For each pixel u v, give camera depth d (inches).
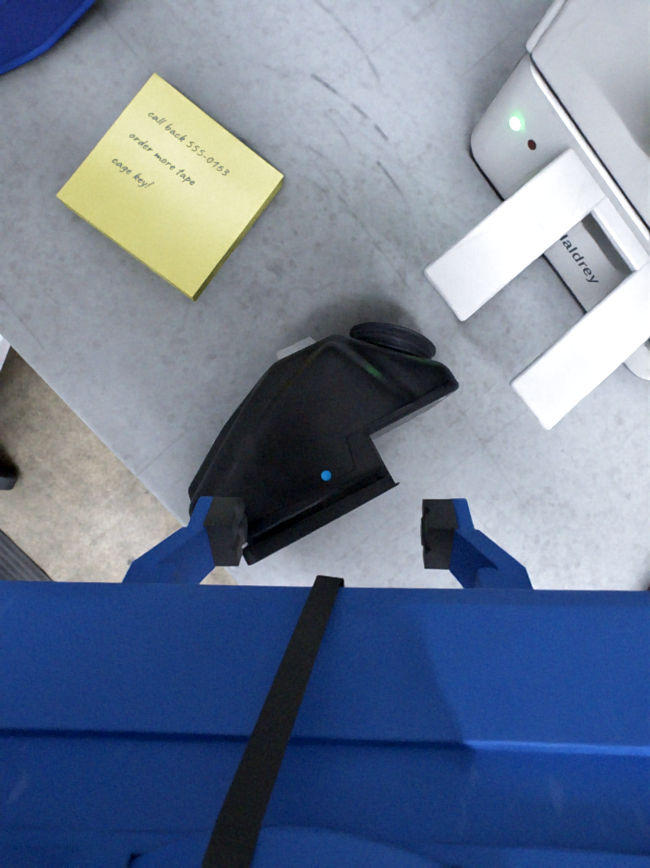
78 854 3.15
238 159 9.81
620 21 6.65
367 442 8.17
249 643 4.49
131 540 38.56
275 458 8.03
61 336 9.76
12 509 37.26
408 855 2.93
